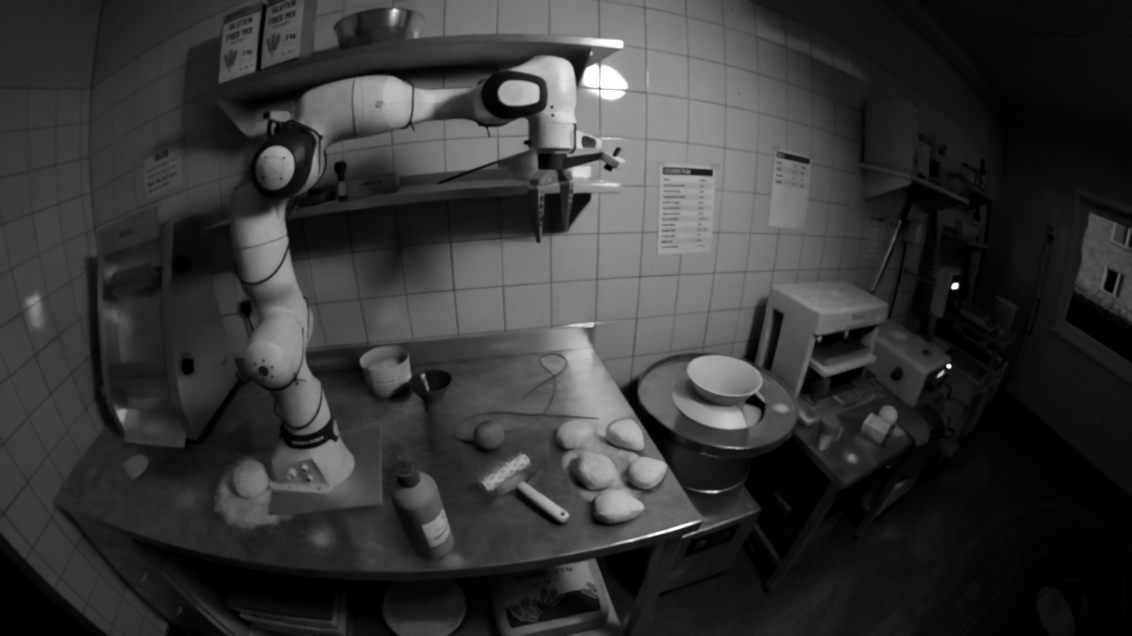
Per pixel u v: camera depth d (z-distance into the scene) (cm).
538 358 130.6
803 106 117.8
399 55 75.2
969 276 180.8
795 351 122.3
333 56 66.2
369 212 106.5
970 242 143.9
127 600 52.9
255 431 89.3
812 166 128.8
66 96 37.6
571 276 127.6
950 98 127.8
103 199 72.5
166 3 51.9
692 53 104.5
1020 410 170.8
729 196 127.3
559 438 89.5
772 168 126.0
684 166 119.7
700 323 145.5
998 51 75.8
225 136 84.5
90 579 39.0
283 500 68.5
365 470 80.6
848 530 142.2
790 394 111.5
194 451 76.7
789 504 124.8
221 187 90.4
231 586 77.6
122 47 50.5
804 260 145.3
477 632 102.8
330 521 66.9
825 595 113.6
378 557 60.9
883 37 107.9
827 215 139.2
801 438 113.2
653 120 112.1
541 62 60.5
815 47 107.9
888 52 111.7
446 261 117.4
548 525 70.7
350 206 81.4
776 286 130.9
